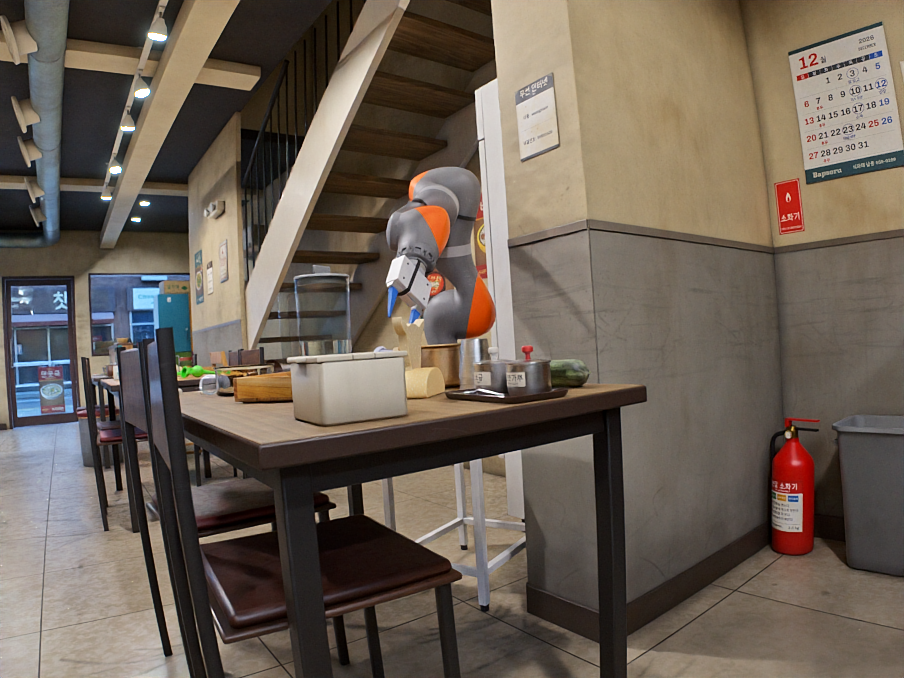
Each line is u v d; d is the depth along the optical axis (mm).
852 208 1855
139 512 1420
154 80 3423
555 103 1497
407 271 1385
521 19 1576
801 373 2039
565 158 1482
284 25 3227
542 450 1601
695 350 1713
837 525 1925
